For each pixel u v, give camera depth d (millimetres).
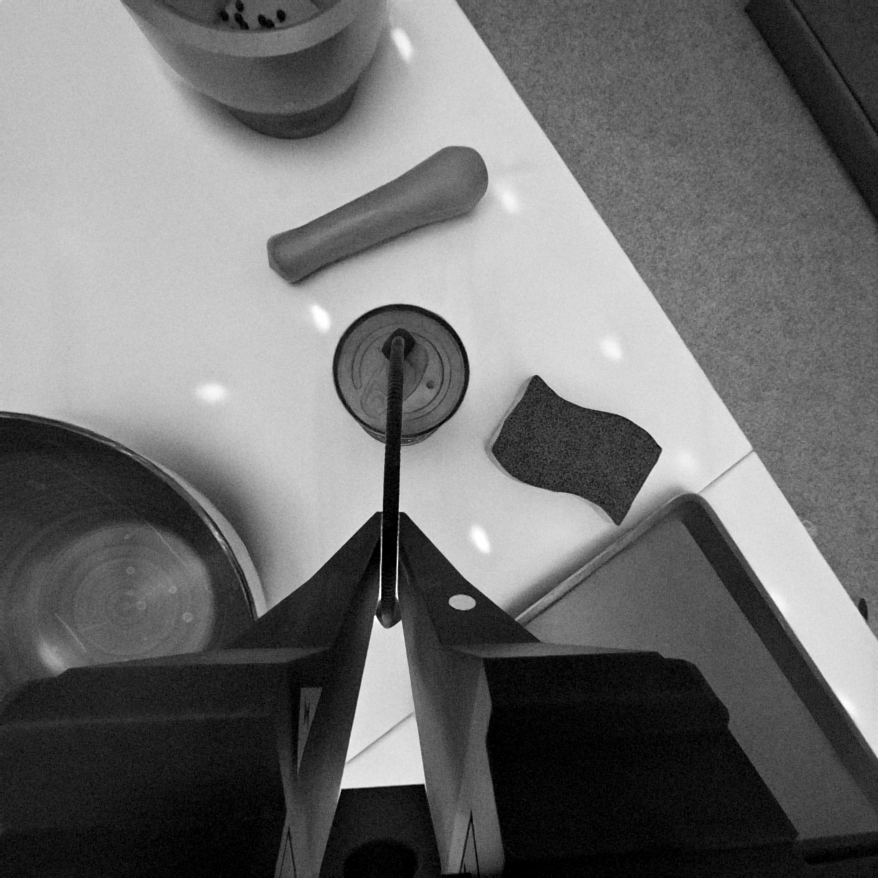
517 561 329
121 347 298
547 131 1219
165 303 302
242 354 307
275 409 310
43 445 238
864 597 1322
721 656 346
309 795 63
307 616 75
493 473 327
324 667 65
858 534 1321
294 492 311
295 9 292
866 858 58
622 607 337
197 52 222
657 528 340
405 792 52
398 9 322
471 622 76
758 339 1288
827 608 358
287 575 309
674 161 1263
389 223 292
